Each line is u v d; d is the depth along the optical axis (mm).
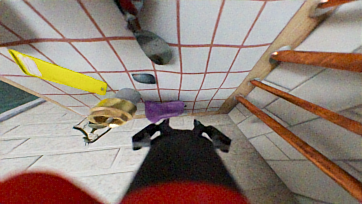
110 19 106
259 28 128
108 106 134
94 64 151
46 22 104
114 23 110
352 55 93
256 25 125
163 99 253
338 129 122
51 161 221
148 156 57
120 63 153
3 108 387
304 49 147
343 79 115
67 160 224
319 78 134
